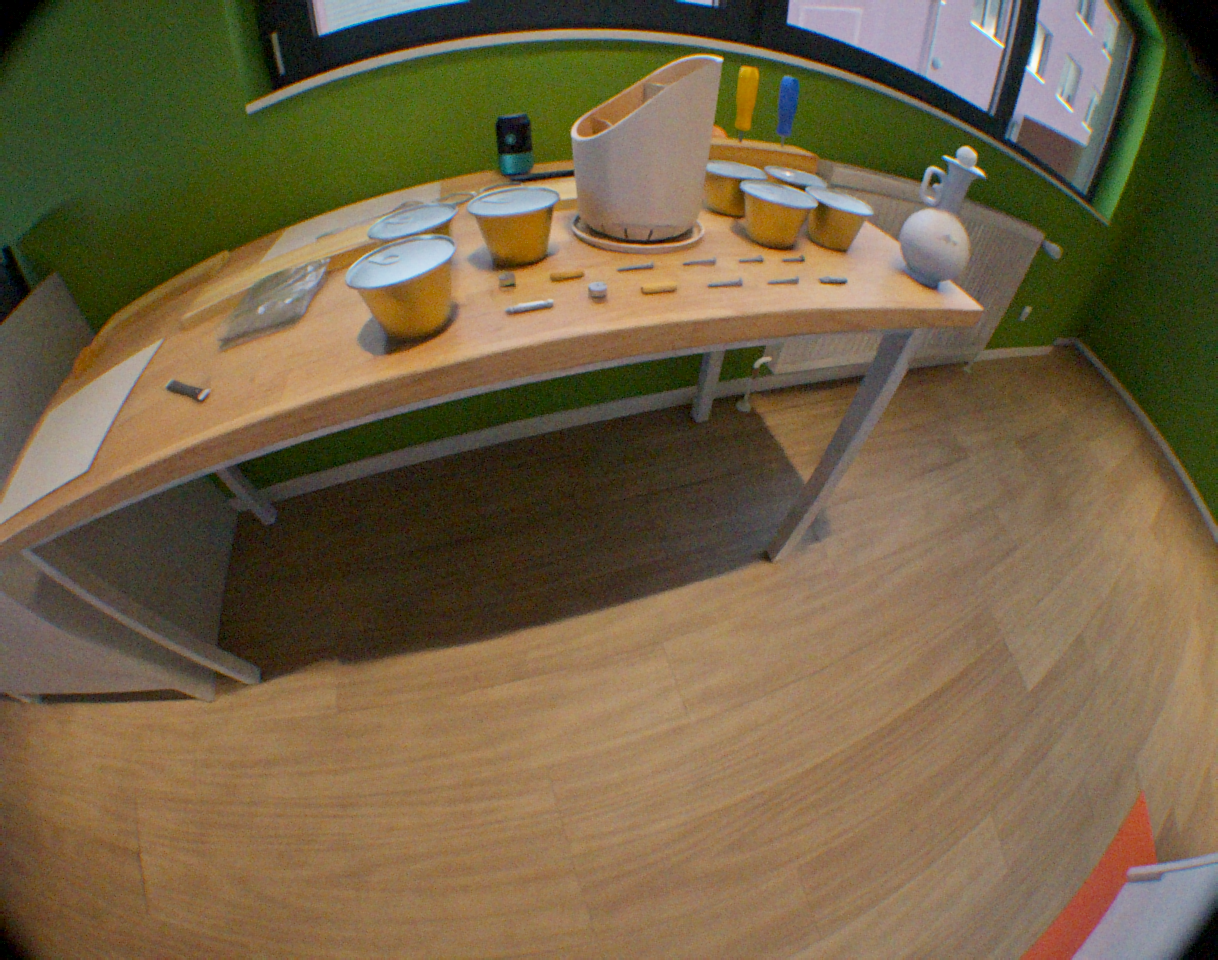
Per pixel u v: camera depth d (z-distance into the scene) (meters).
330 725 0.744
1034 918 0.345
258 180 0.484
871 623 0.877
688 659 0.853
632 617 0.910
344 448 1.045
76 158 0.225
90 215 0.323
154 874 0.414
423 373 0.284
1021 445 1.230
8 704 0.476
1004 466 1.163
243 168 0.453
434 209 0.340
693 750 0.743
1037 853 0.455
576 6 0.484
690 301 0.327
